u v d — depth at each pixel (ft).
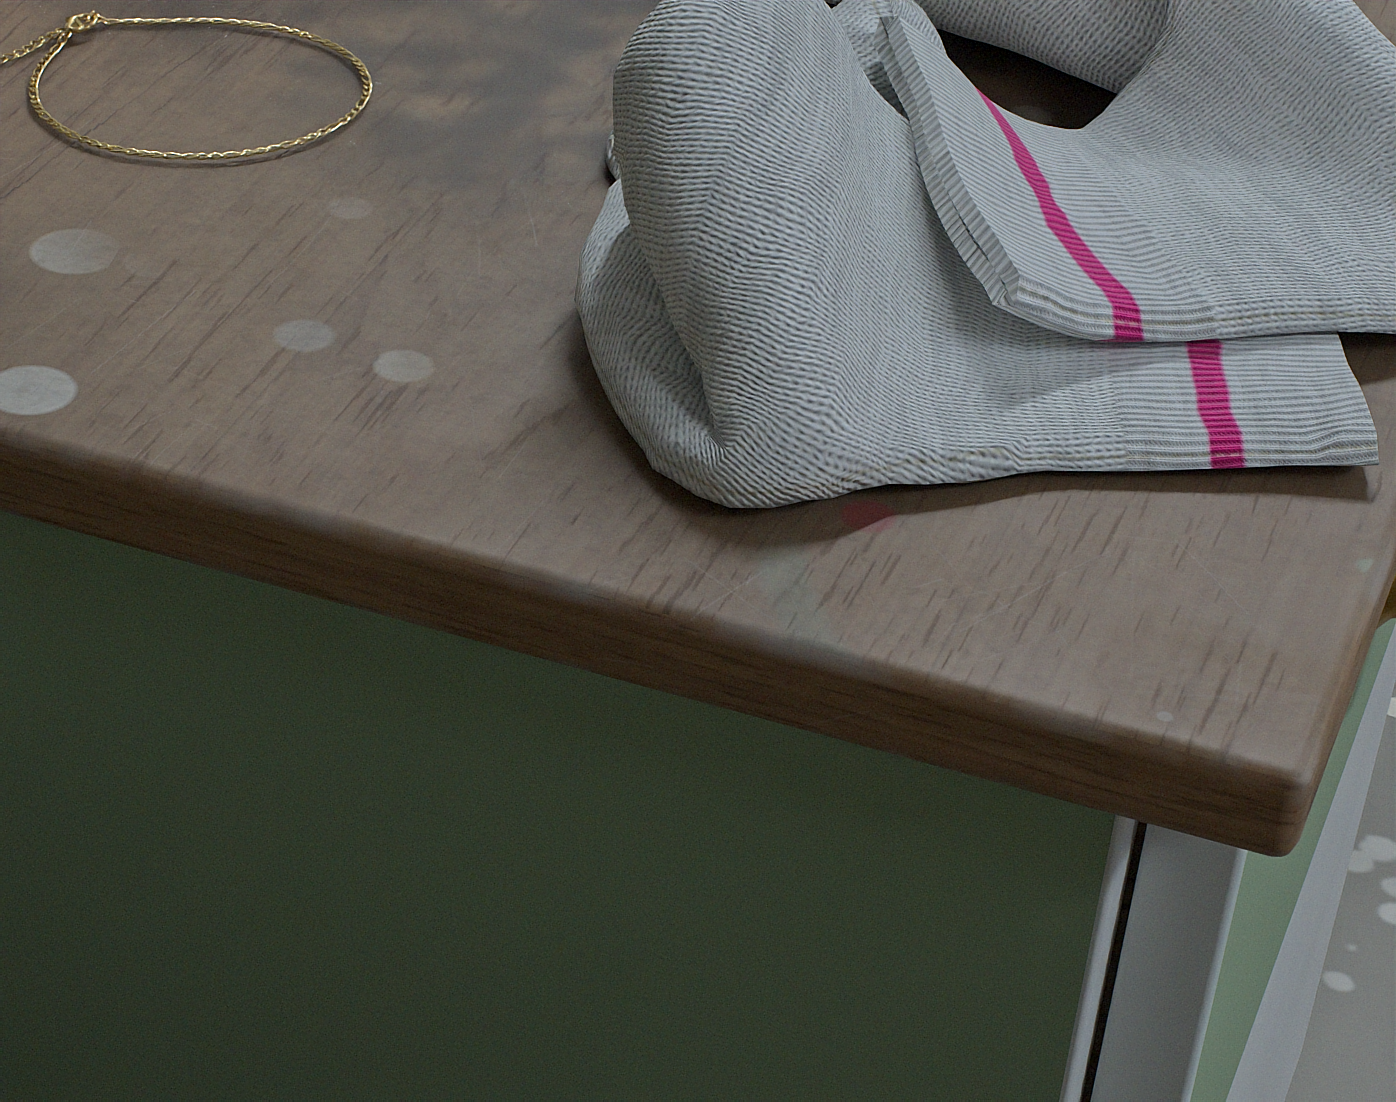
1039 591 2.032
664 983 2.203
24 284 2.230
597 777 2.123
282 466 2.083
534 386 2.173
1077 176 2.334
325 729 2.179
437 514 2.054
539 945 2.222
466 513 2.057
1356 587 2.057
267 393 2.146
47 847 2.330
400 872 2.228
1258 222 2.299
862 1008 2.156
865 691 1.972
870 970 2.136
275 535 2.059
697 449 2.063
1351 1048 4.764
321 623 2.129
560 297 2.262
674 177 2.092
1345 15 2.367
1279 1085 3.440
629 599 2.001
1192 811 1.940
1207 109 2.412
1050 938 2.071
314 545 2.053
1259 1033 2.781
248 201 2.335
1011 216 2.229
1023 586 2.035
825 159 2.117
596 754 2.112
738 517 2.072
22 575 2.194
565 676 2.085
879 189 2.196
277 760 2.209
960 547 2.063
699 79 2.100
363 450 2.103
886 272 2.159
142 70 2.474
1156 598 2.034
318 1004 2.326
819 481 2.057
